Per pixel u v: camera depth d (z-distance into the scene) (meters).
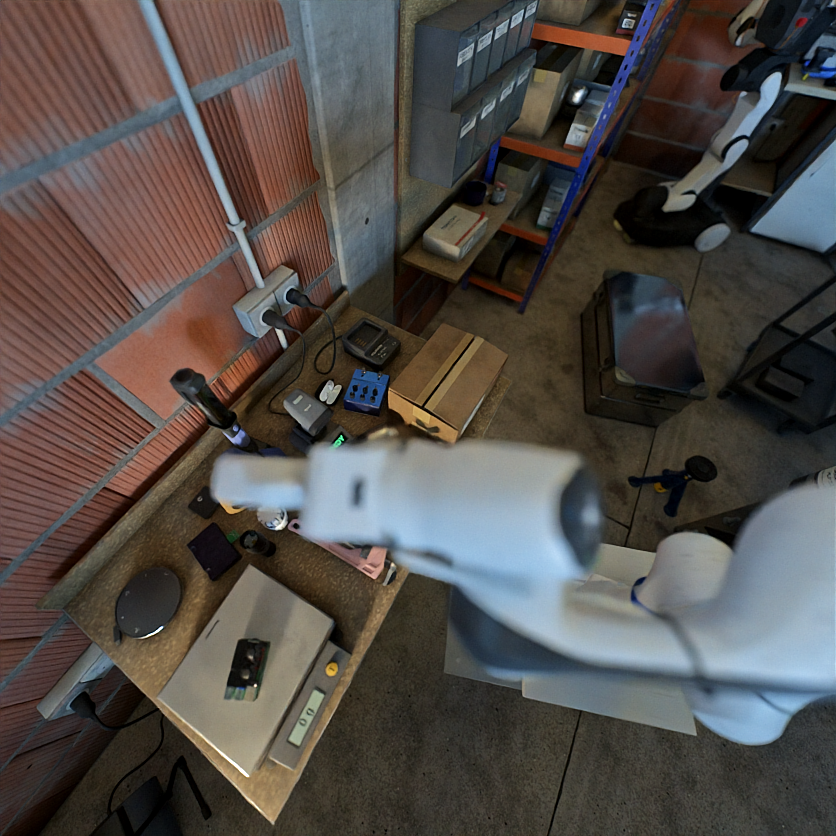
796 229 2.626
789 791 1.226
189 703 0.647
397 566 0.805
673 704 0.739
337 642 0.731
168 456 0.882
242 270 0.815
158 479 0.888
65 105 0.452
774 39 1.833
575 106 1.708
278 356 1.084
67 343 0.577
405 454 0.280
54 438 0.629
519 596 0.269
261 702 0.648
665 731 1.305
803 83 2.159
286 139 0.755
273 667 0.675
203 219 0.677
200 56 0.553
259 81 0.648
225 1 0.548
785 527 0.250
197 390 0.657
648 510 1.713
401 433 0.975
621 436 1.914
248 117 0.662
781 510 0.261
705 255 2.688
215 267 0.750
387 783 1.232
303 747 0.637
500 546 0.220
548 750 1.277
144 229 0.597
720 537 1.583
